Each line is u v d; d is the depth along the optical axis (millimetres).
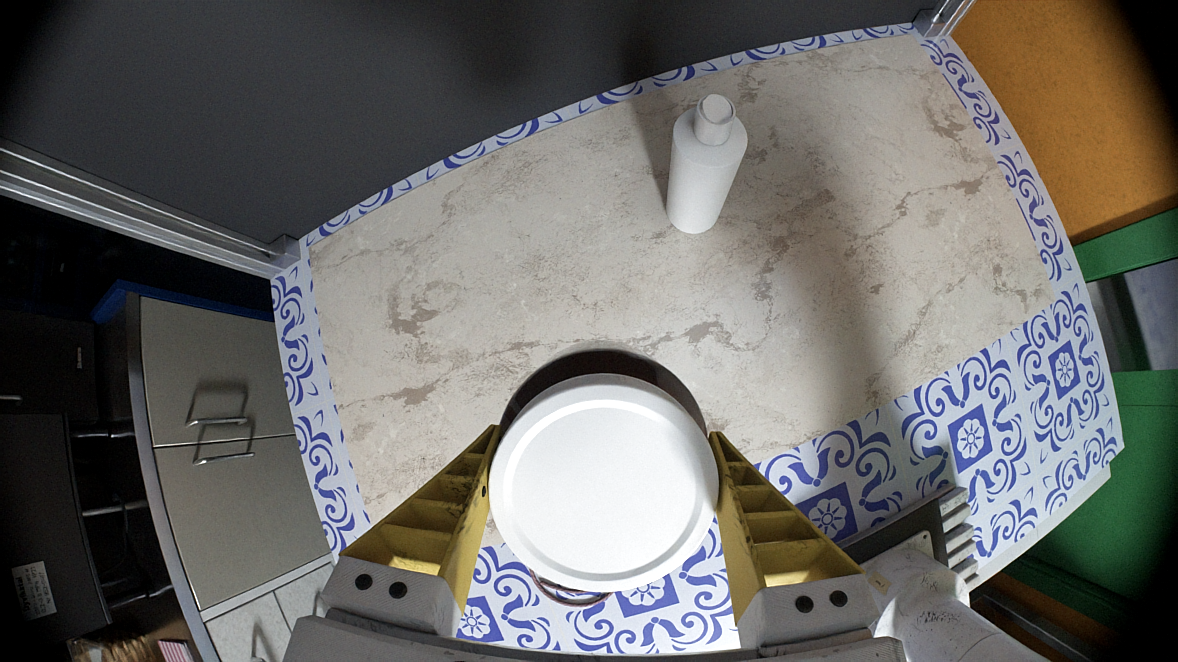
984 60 444
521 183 528
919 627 245
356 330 540
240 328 759
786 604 74
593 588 121
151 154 289
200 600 423
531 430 120
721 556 429
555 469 121
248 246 512
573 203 512
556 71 462
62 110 178
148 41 190
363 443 517
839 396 431
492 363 501
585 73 481
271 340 849
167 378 535
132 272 1787
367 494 507
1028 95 390
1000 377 391
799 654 62
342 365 537
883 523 392
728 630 413
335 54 317
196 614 402
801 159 473
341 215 574
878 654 57
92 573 300
